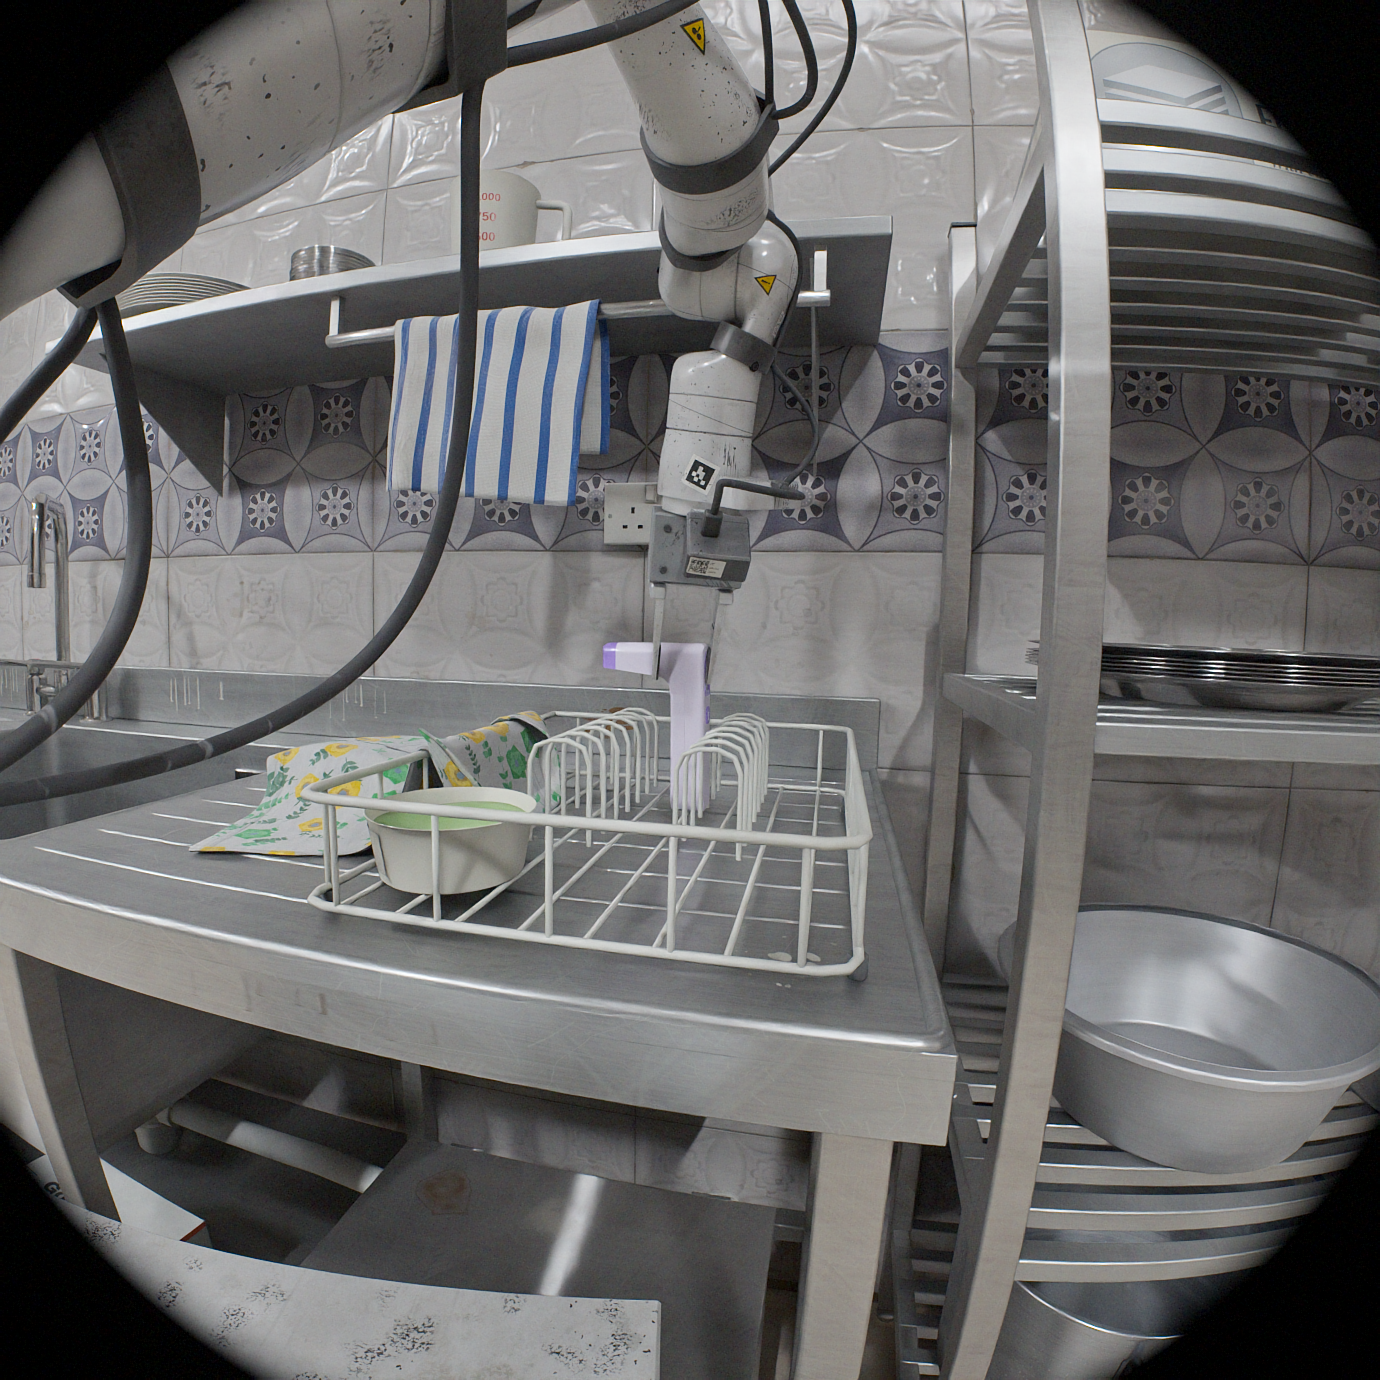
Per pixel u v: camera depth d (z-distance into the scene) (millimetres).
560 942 388
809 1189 974
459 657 1096
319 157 157
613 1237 775
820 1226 360
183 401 1058
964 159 885
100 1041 610
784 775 916
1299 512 838
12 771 1057
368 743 749
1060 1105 689
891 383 933
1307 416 824
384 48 139
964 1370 487
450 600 1091
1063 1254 479
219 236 1132
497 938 426
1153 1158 565
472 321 196
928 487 935
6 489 1291
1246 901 890
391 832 437
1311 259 524
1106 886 928
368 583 1118
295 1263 854
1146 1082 547
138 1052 653
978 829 958
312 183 1086
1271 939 741
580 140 989
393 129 1048
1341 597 834
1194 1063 507
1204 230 511
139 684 1204
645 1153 1104
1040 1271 474
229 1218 914
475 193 181
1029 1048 459
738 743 987
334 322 788
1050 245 433
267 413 1134
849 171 918
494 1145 1162
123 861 513
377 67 142
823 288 676
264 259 1115
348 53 132
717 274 495
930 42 876
